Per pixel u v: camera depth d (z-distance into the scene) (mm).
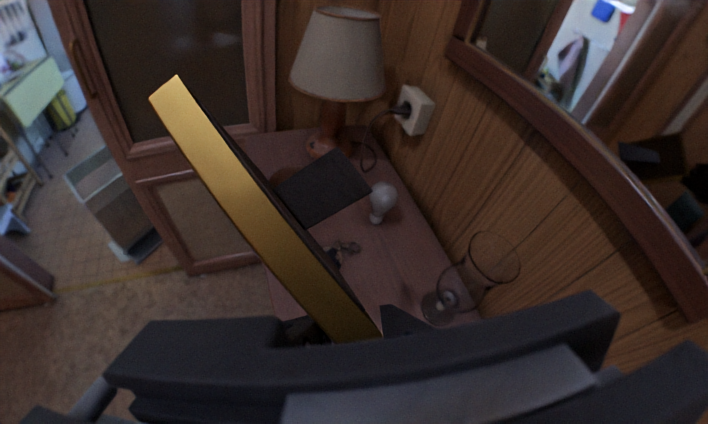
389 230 577
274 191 123
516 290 406
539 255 355
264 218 71
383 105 712
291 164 655
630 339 224
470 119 436
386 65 649
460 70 426
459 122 464
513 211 391
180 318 1094
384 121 726
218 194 69
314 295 73
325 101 596
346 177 185
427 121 546
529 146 339
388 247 550
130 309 1057
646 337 205
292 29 600
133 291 1112
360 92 500
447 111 486
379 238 560
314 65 465
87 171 970
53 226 1195
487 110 396
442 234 583
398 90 626
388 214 604
